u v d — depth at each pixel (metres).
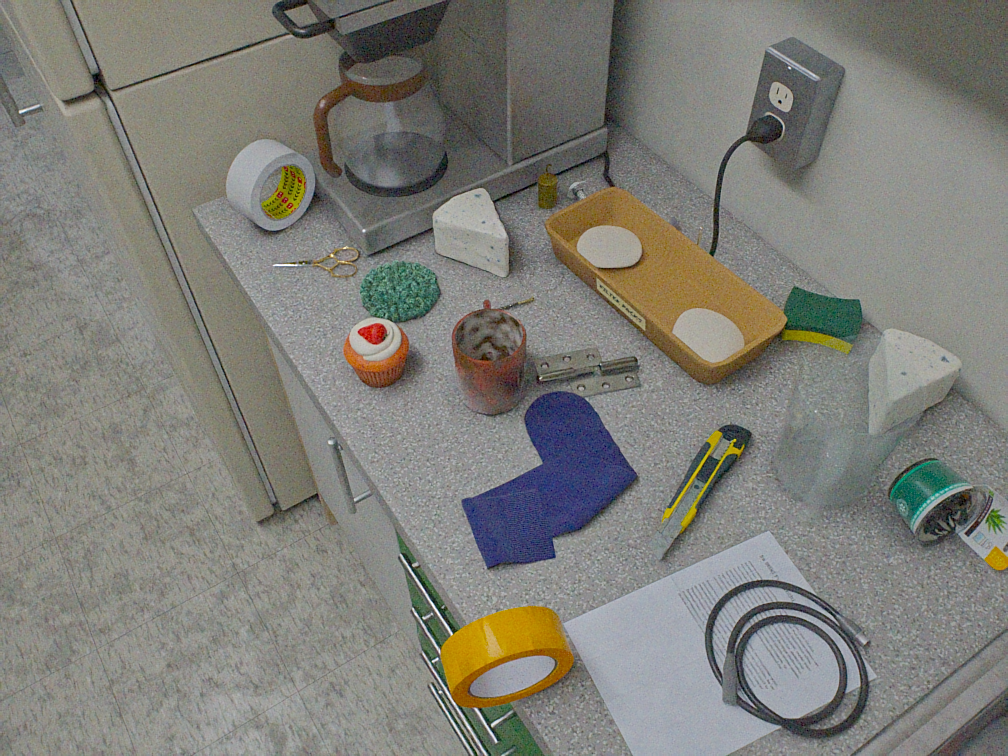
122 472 2.054
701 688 0.803
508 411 1.008
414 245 1.187
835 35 0.949
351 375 1.046
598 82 1.198
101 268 2.491
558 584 0.872
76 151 1.260
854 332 1.038
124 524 1.966
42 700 1.721
